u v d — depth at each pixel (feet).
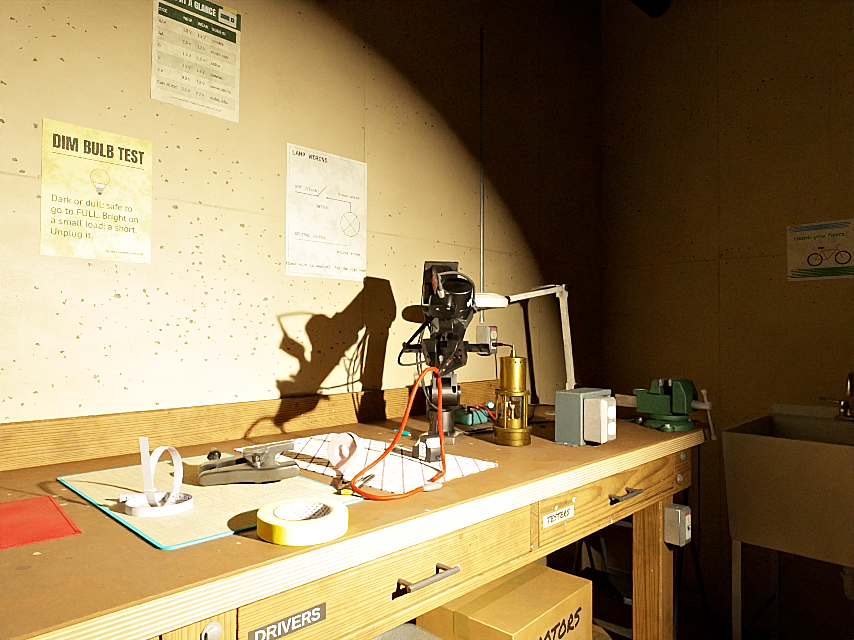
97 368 4.138
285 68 5.245
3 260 3.757
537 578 5.727
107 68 4.205
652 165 8.739
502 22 7.517
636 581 5.663
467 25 7.027
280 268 5.188
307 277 5.387
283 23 5.236
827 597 7.115
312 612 2.613
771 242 7.611
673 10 8.558
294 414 5.186
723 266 8.017
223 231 4.815
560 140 8.461
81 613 1.846
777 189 7.573
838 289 7.094
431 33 6.585
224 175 4.826
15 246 3.803
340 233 5.653
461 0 6.954
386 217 6.078
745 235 7.830
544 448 4.492
